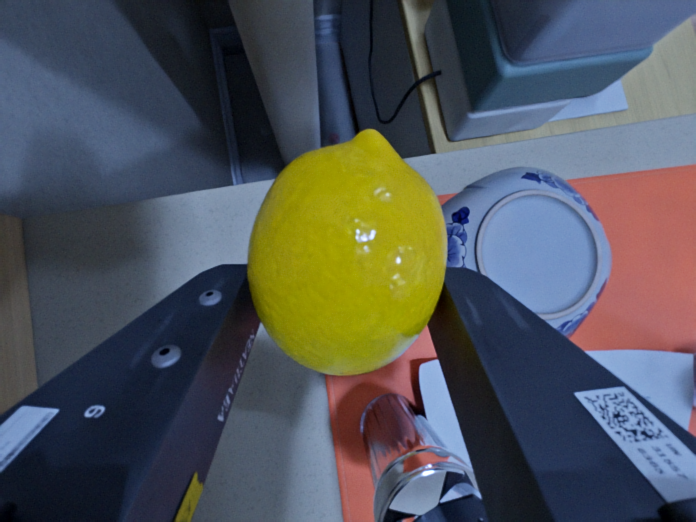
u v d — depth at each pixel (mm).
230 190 232
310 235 69
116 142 370
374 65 700
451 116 434
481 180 235
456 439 219
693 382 219
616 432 56
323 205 69
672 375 226
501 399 61
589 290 208
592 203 245
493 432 63
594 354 232
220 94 930
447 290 92
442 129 463
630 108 488
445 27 407
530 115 418
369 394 219
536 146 252
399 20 506
